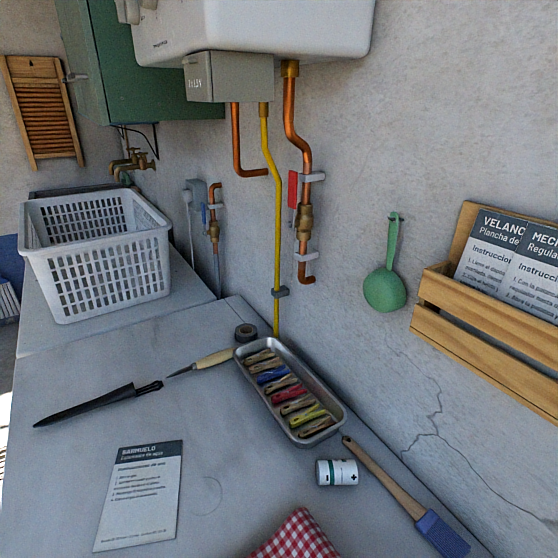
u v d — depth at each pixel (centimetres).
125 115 72.1
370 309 53.9
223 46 34.4
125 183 210.0
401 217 44.8
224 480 52.4
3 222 208.0
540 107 29.5
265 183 73.5
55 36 186.9
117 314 93.4
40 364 74.7
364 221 50.7
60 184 215.2
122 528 46.4
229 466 54.4
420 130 39.7
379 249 49.4
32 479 52.5
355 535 45.9
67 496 50.3
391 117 42.7
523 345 30.4
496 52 31.4
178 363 75.1
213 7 32.1
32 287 106.1
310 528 41.0
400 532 46.2
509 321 31.0
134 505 49.0
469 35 33.0
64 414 61.0
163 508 48.6
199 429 60.3
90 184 223.7
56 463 54.7
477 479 43.7
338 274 58.9
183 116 77.9
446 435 46.5
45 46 186.4
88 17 63.1
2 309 226.4
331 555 38.6
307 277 64.7
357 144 48.5
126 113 72.0
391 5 39.3
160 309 95.6
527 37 29.2
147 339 82.4
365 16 40.3
